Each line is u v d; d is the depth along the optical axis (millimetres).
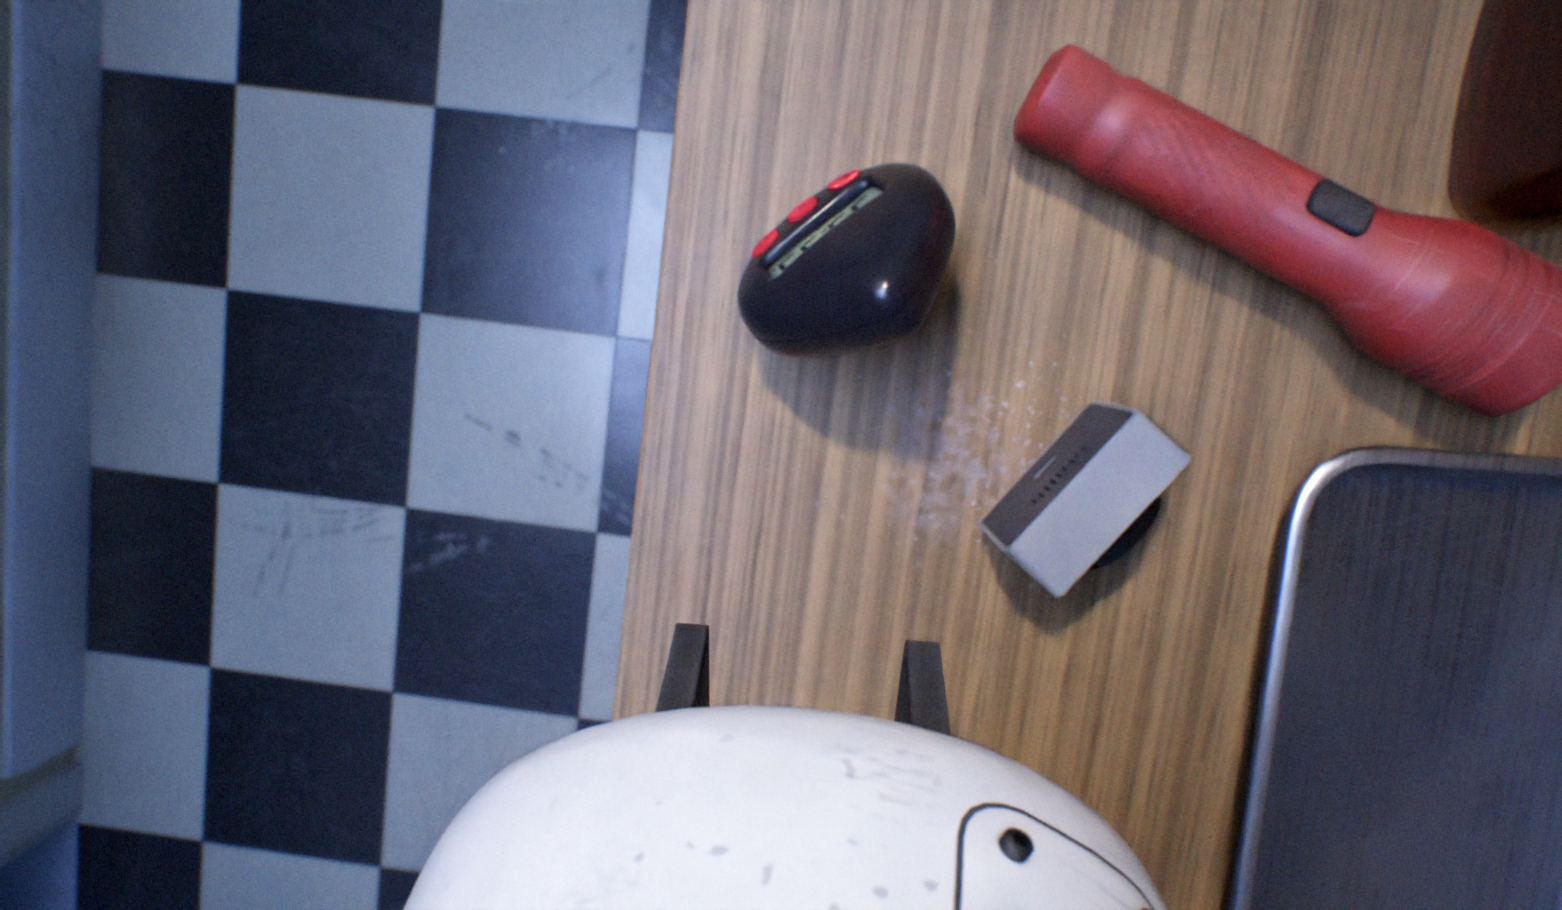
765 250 276
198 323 1137
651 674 328
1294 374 303
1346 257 266
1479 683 310
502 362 1124
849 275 236
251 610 1181
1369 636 310
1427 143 292
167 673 1198
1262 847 321
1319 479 283
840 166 302
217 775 1213
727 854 73
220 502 1165
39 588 1111
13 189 1017
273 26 1087
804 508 317
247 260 1124
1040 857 77
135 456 1163
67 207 1081
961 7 294
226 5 1087
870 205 252
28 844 1146
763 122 302
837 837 74
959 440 312
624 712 330
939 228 247
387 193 1105
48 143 1043
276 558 1171
